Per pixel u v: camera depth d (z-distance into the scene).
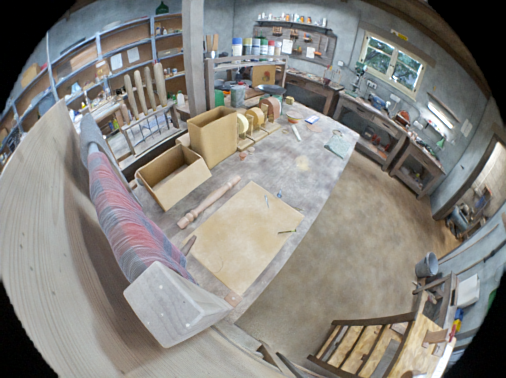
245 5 1.859
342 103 2.072
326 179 0.805
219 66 0.800
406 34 0.705
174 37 1.965
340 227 1.573
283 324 1.026
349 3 0.913
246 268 0.530
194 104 0.851
